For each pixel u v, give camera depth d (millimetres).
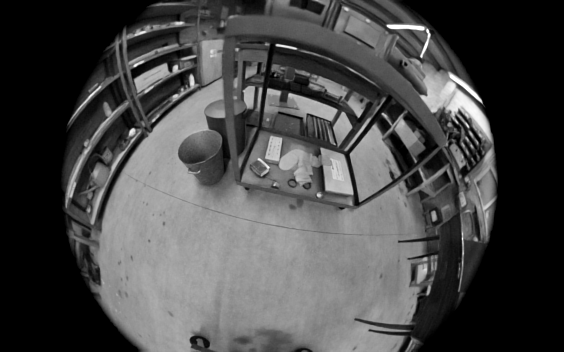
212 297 428
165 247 489
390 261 683
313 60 474
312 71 537
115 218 386
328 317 441
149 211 553
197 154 729
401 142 1793
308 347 291
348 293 541
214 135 668
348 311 461
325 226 774
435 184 970
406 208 1049
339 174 788
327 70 509
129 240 386
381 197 1024
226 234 638
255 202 771
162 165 743
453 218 247
